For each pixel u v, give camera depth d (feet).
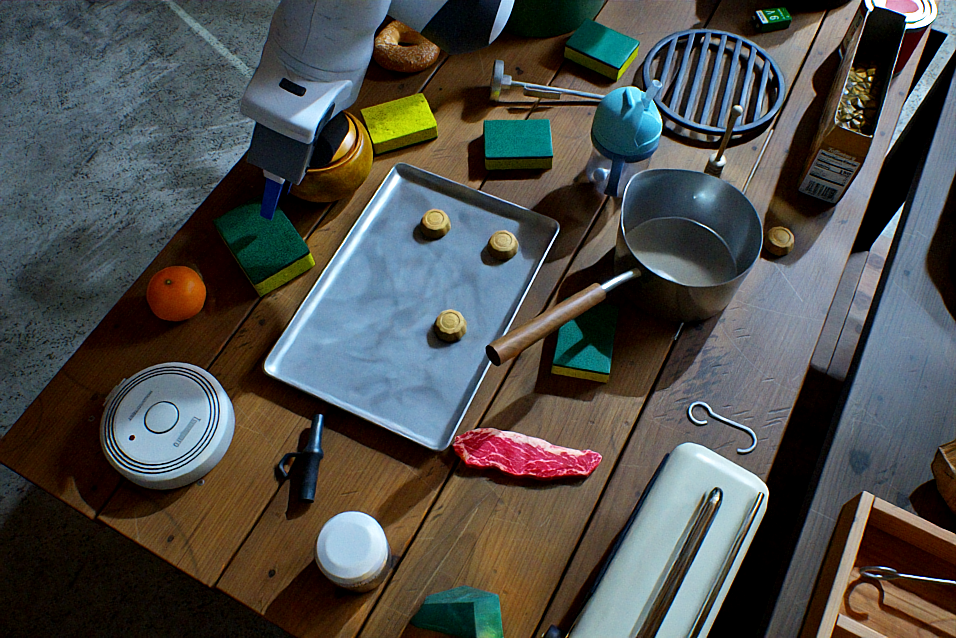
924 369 2.863
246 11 7.131
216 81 6.723
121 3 7.186
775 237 2.954
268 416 2.664
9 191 6.171
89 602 4.721
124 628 4.653
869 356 2.887
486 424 2.654
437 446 2.593
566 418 2.665
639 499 2.310
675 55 3.466
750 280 2.923
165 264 2.947
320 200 2.978
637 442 2.626
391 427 2.623
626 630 1.869
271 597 2.388
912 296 3.008
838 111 3.035
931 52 4.138
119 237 5.967
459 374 2.726
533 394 2.706
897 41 3.176
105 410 2.565
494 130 3.155
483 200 3.056
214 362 2.759
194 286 2.744
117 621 4.671
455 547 2.462
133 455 2.481
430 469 2.581
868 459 2.701
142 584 4.774
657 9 3.604
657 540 1.969
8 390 5.371
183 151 6.361
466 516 2.508
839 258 2.970
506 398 2.699
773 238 2.952
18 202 6.121
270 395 2.700
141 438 2.507
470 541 2.471
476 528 2.491
